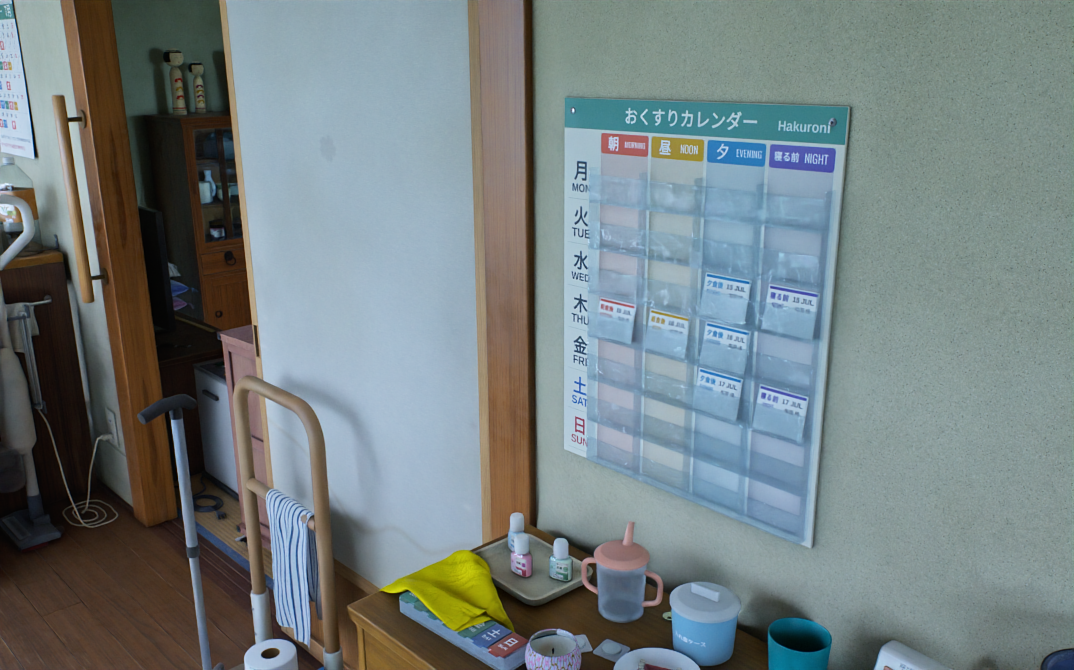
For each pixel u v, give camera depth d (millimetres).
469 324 1832
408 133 1848
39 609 2909
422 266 1906
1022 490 1115
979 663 1200
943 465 1180
